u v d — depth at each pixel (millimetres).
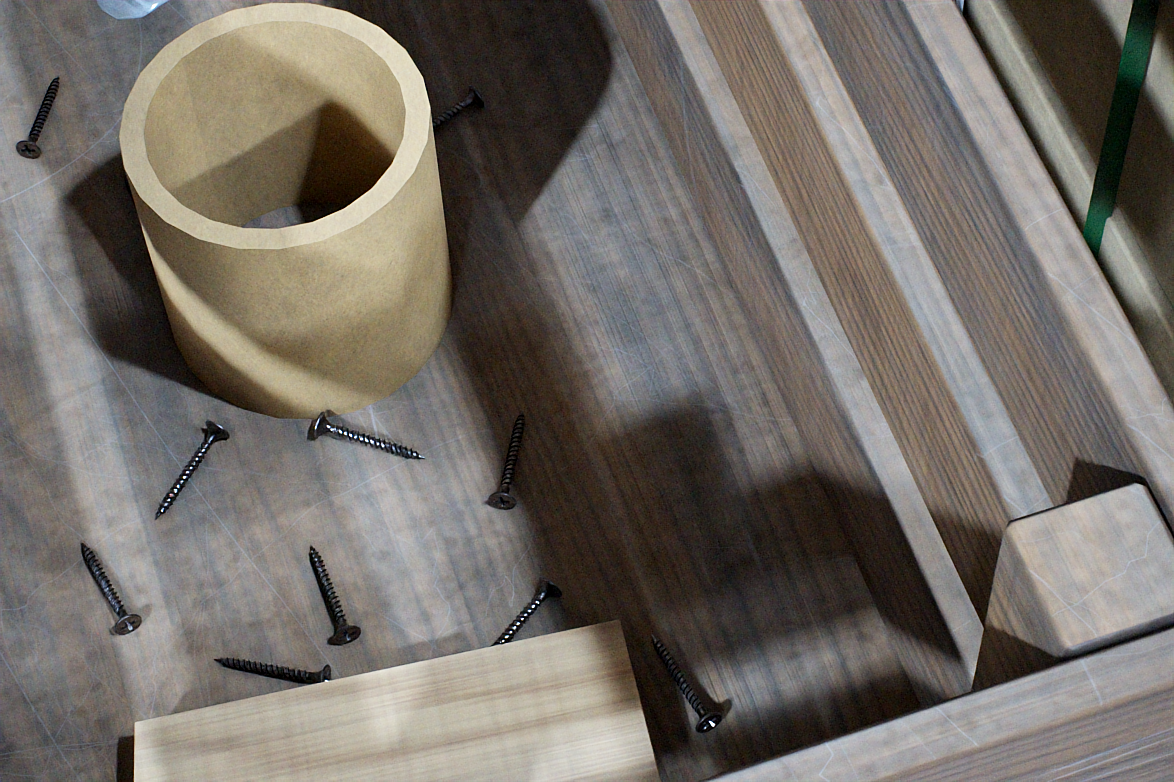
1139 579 506
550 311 843
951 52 575
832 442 765
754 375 827
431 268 806
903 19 585
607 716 748
